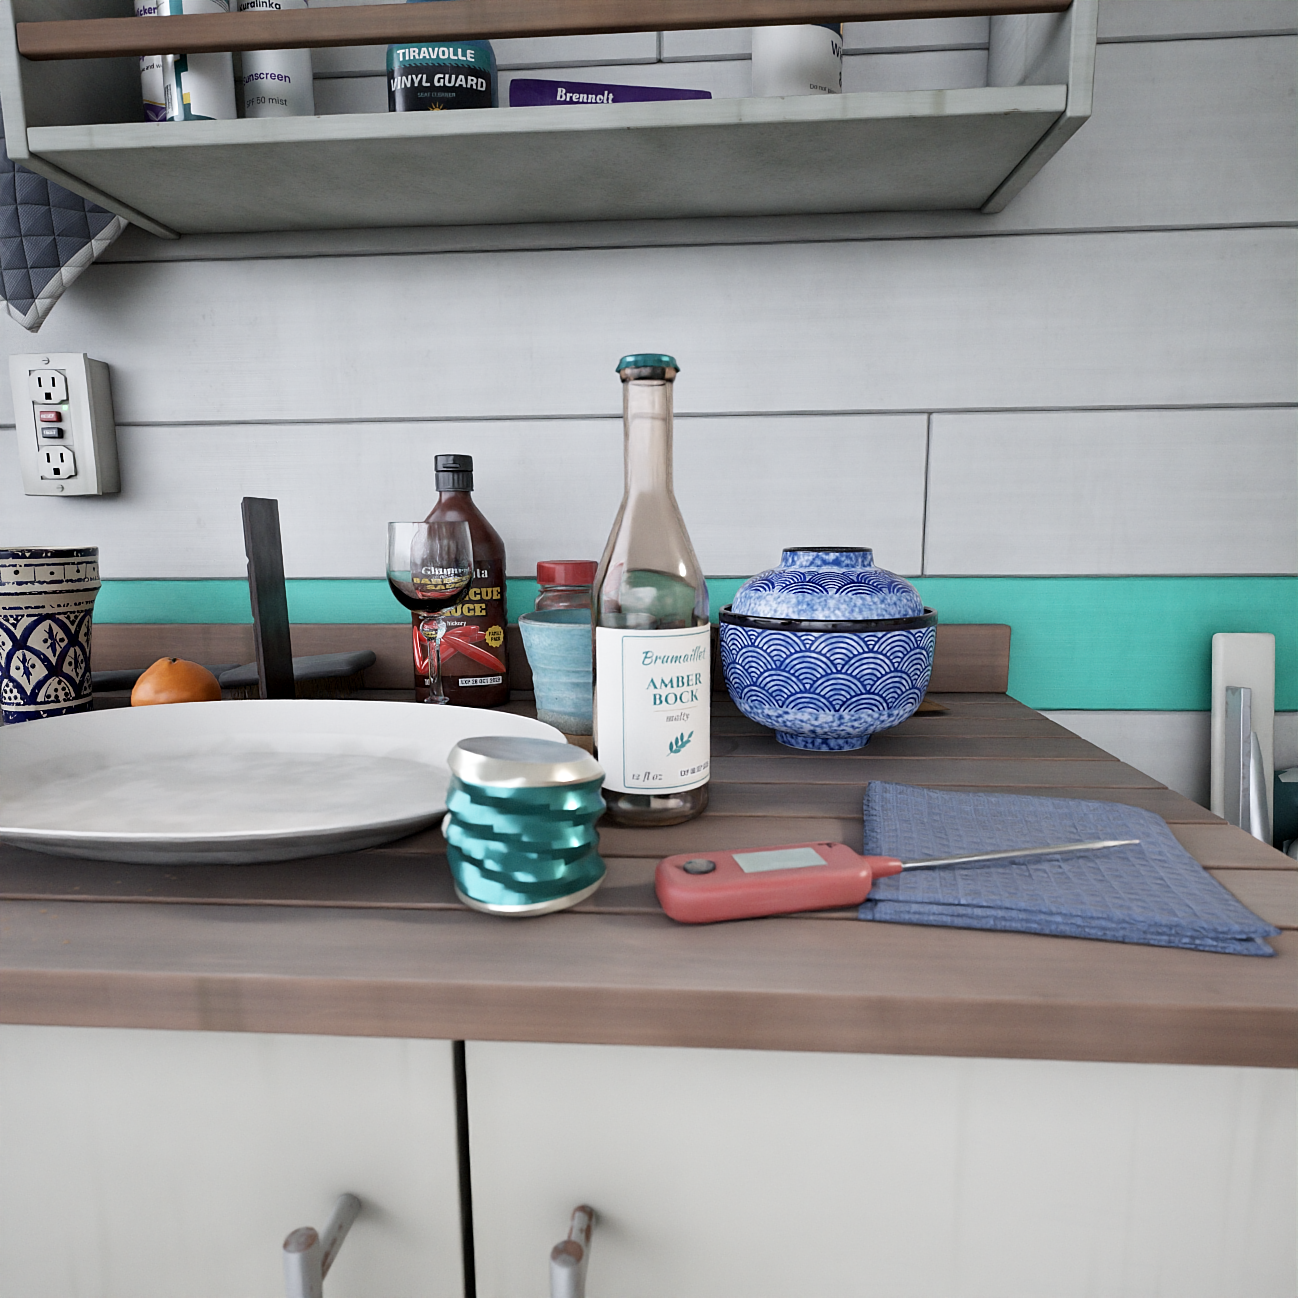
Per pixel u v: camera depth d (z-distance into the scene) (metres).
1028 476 0.730
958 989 0.274
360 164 0.601
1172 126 0.682
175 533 0.790
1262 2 0.664
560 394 0.746
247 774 0.500
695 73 0.700
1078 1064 0.306
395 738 0.544
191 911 0.334
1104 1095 0.307
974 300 0.712
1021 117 0.538
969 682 0.737
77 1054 0.333
